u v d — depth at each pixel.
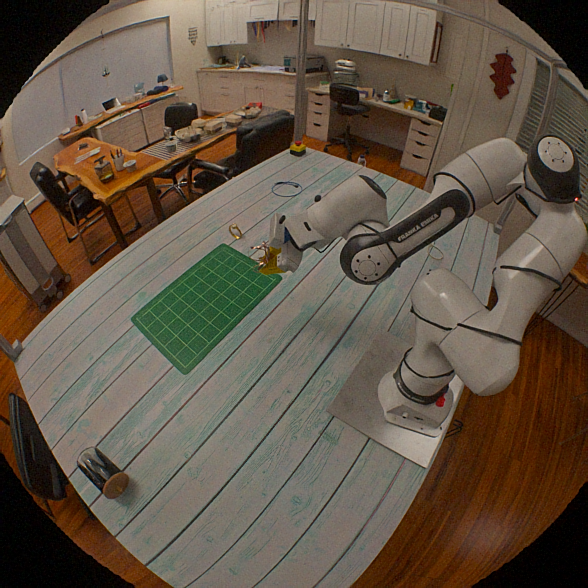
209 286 0.924
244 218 1.165
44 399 0.602
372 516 0.509
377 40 2.447
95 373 0.692
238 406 0.680
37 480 0.457
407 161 3.186
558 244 0.321
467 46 1.082
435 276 0.466
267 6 2.659
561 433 1.227
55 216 2.540
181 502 0.506
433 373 0.505
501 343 0.362
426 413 0.595
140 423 0.621
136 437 0.595
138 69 3.025
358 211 0.525
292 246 0.612
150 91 3.243
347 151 3.491
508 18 0.679
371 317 0.873
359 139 3.818
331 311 0.883
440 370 0.504
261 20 2.857
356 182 0.511
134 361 0.734
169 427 0.626
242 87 3.671
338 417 0.665
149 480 0.529
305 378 0.740
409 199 1.328
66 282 1.892
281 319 0.857
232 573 0.397
